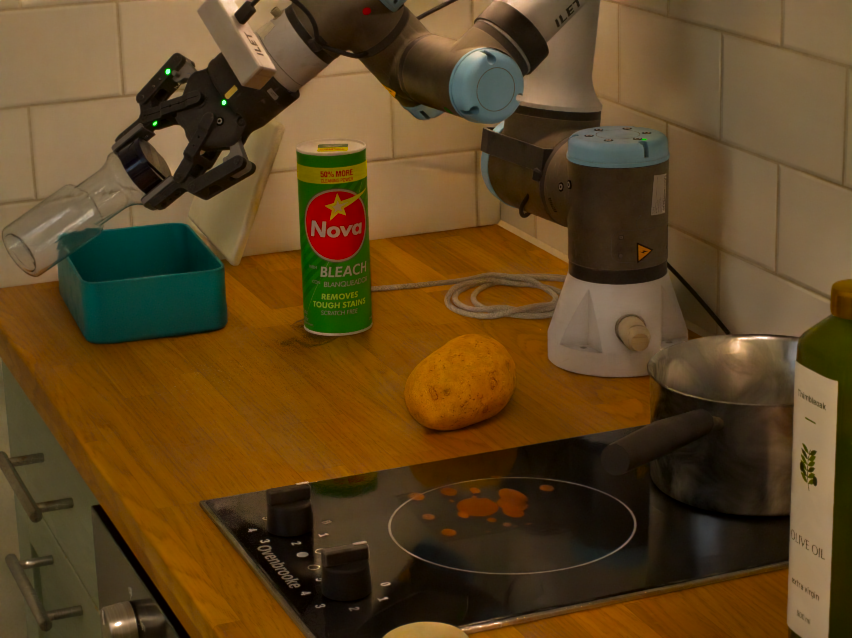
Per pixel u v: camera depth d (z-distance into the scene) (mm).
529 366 1843
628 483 1550
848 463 1185
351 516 1502
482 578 1391
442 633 1223
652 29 1935
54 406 1780
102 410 1758
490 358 1673
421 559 1424
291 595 1373
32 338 1962
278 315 2014
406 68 1779
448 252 2223
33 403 1878
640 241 1790
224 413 1743
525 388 1785
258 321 1996
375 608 1350
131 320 1933
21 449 2103
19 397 2070
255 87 1743
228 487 1580
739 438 1463
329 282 1925
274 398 1777
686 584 1377
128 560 1566
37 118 2099
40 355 1910
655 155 1777
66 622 2039
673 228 1950
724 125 1833
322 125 2221
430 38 1781
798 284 1752
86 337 1937
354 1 1760
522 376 1816
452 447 1651
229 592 1394
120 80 2122
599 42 2043
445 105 1737
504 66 1708
